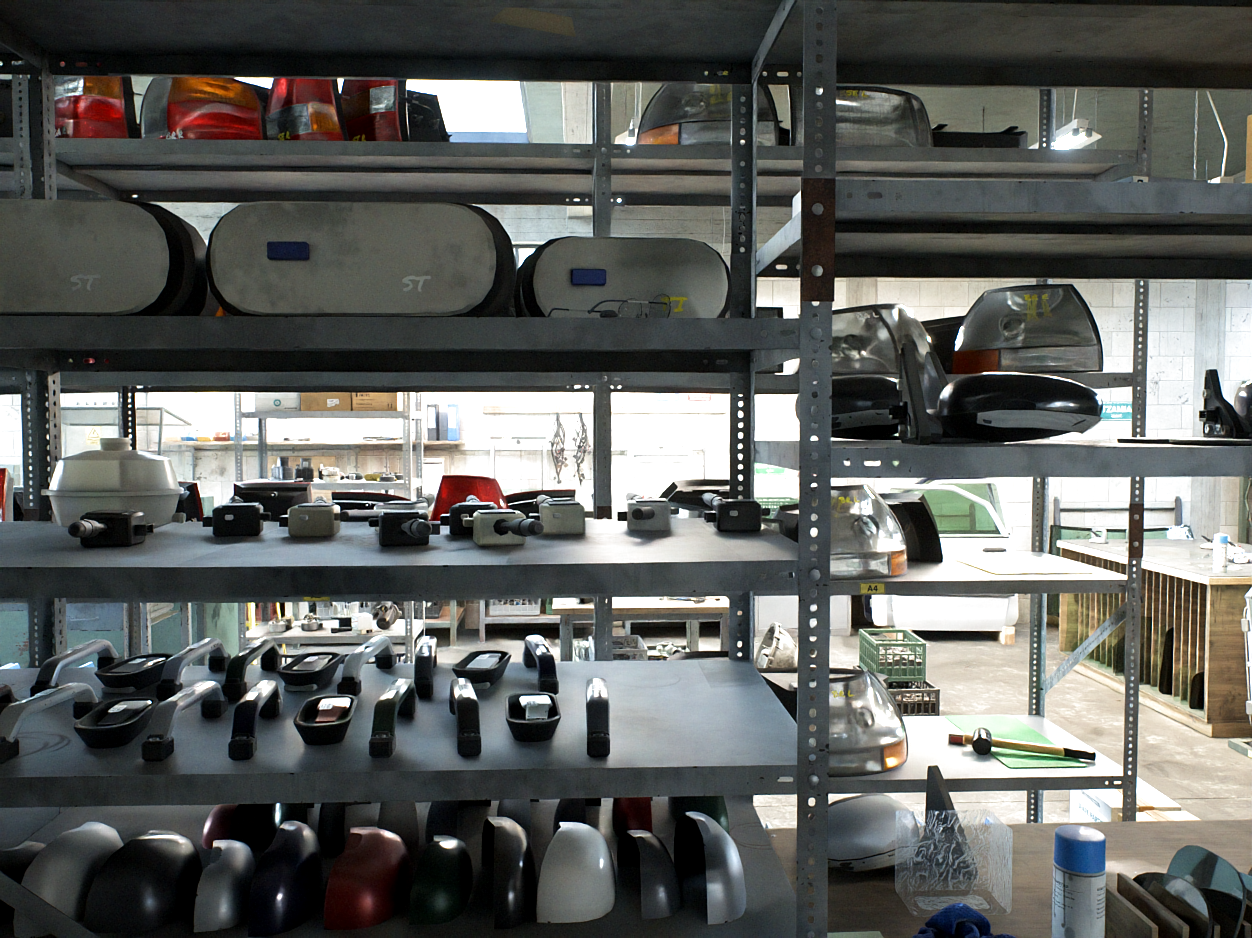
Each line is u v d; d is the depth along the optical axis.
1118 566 6.640
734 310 1.898
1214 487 8.758
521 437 8.298
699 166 3.038
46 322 1.266
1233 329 8.701
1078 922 1.400
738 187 1.890
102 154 2.894
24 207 1.319
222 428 8.368
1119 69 1.907
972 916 1.500
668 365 1.895
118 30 1.716
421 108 3.226
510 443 8.476
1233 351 8.709
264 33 1.730
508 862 1.455
